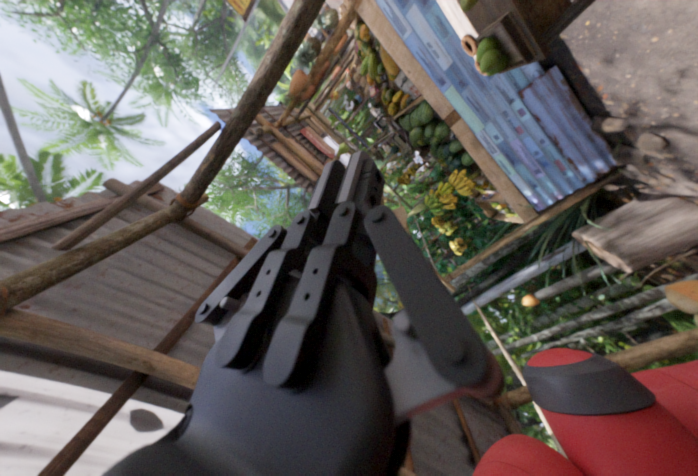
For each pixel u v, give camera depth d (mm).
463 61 2219
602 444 274
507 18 972
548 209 2887
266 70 940
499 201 3010
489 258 3821
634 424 269
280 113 3575
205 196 1382
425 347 56
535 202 2825
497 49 1142
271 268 99
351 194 111
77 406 719
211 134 1024
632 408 272
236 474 65
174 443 78
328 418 61
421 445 1315
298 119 3563
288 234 115
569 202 2800
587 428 281
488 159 2631
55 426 695
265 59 933
